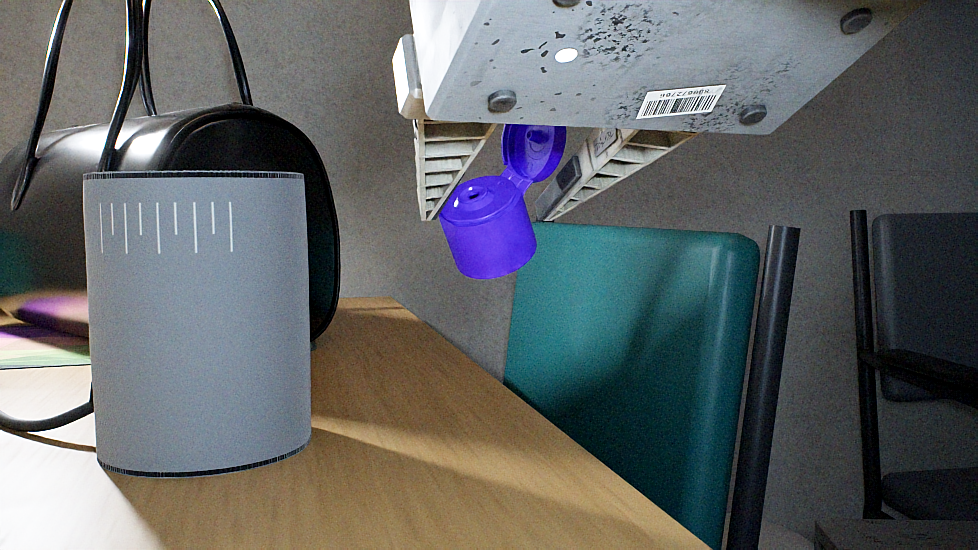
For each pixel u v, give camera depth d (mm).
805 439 1309
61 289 722
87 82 1032
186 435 386
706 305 626
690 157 1227
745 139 1246
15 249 787
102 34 1032
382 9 1108
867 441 1211
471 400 532
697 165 1231
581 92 191
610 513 339
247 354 394
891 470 1350
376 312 955
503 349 1183
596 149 259
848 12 178
